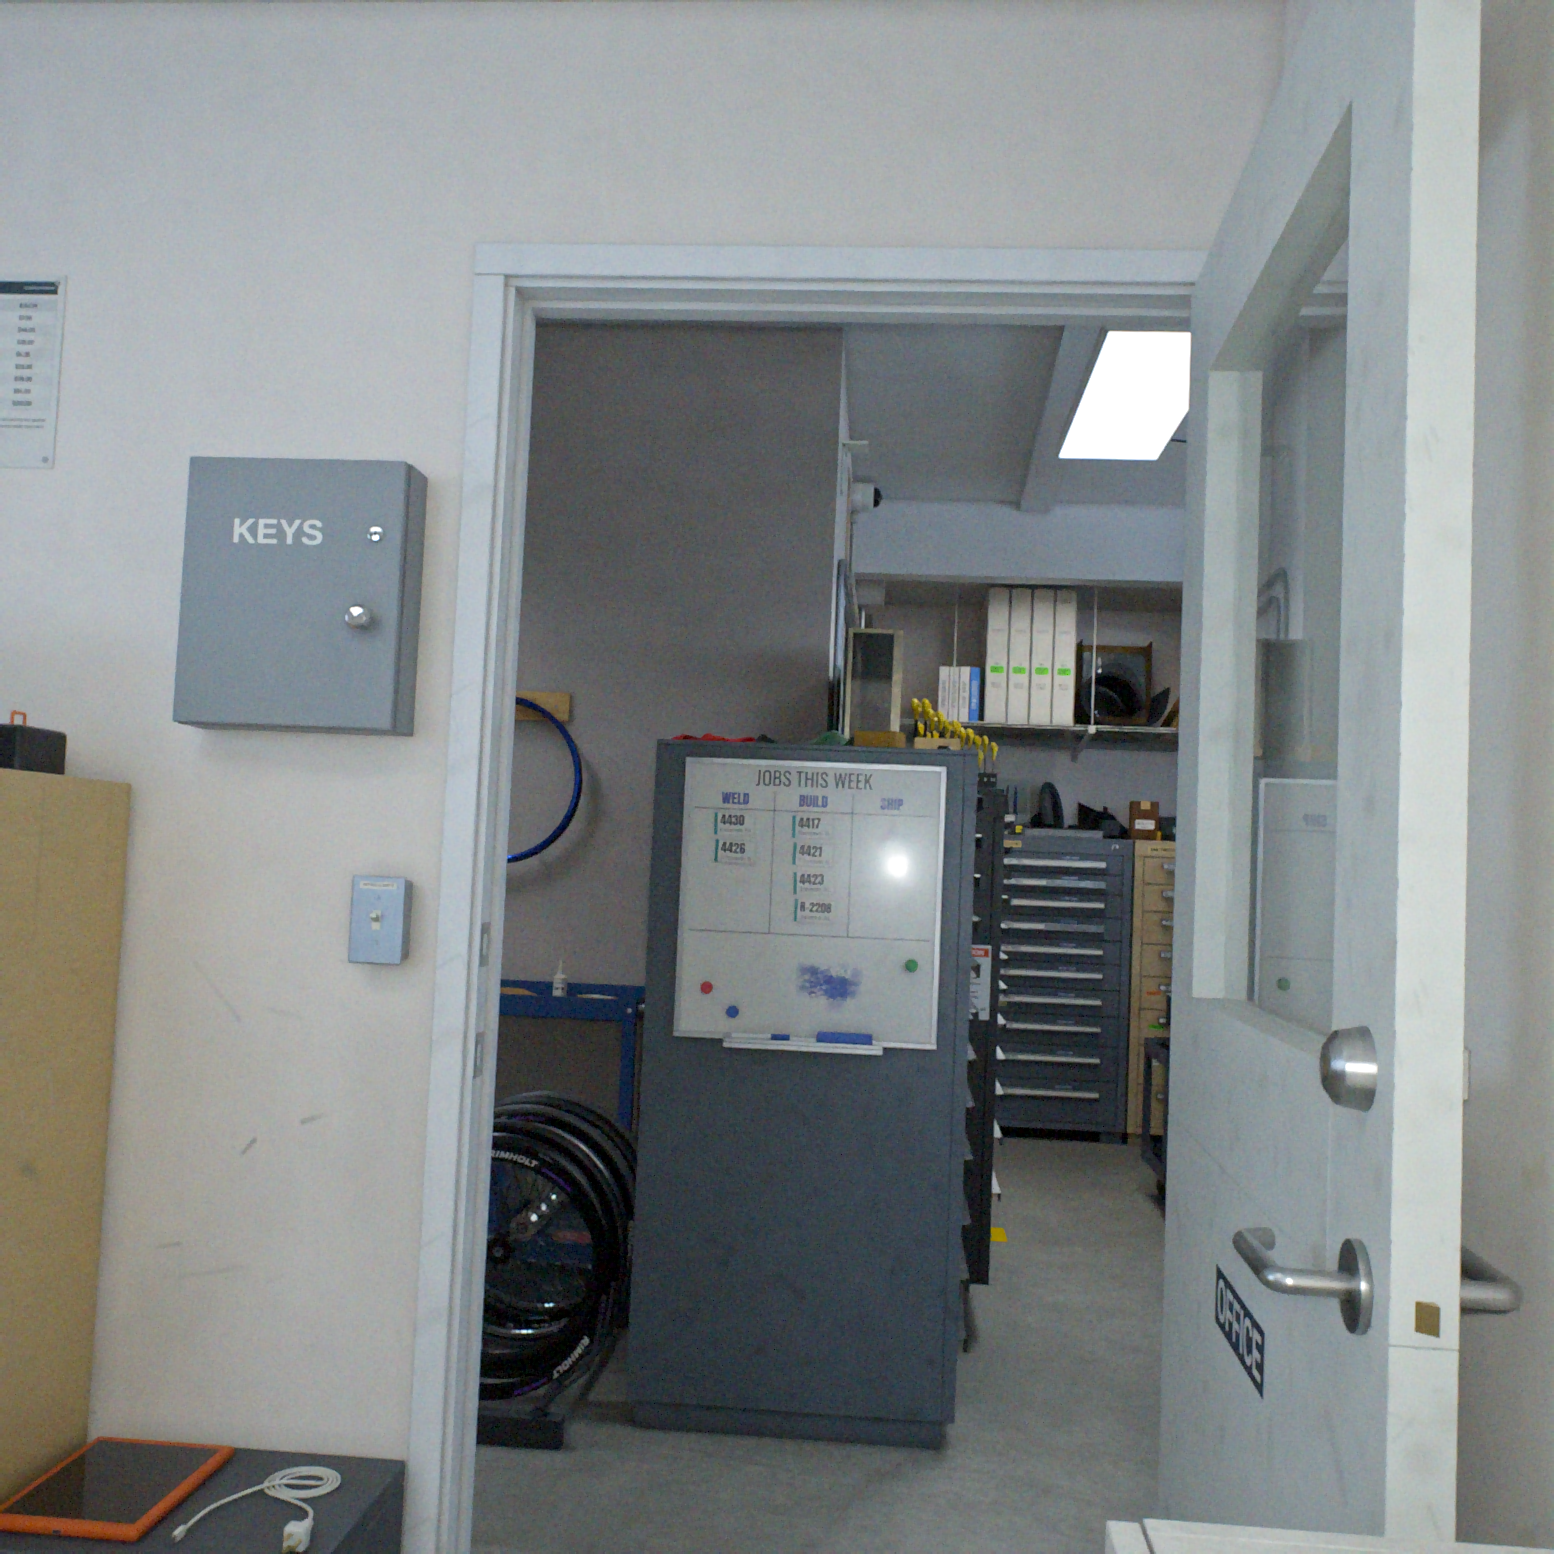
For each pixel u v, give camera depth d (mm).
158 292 2114
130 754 2076
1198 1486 1623
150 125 2130
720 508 4703
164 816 2067
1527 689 1143
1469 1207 1217
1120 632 7941
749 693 4661
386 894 1987
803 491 4686
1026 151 2030
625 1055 4111
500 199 2084
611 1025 4631
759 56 2067
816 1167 3283
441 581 2057
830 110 2055
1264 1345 1325
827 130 2054
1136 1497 3027
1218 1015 1606
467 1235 2018
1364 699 1082
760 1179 3290
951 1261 3248
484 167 2088
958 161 2037
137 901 2063
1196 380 1918
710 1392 3271
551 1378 3316
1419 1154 975
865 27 2058
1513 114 1213
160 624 2084
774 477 4696
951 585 7550
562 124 2083
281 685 1972
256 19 2128
